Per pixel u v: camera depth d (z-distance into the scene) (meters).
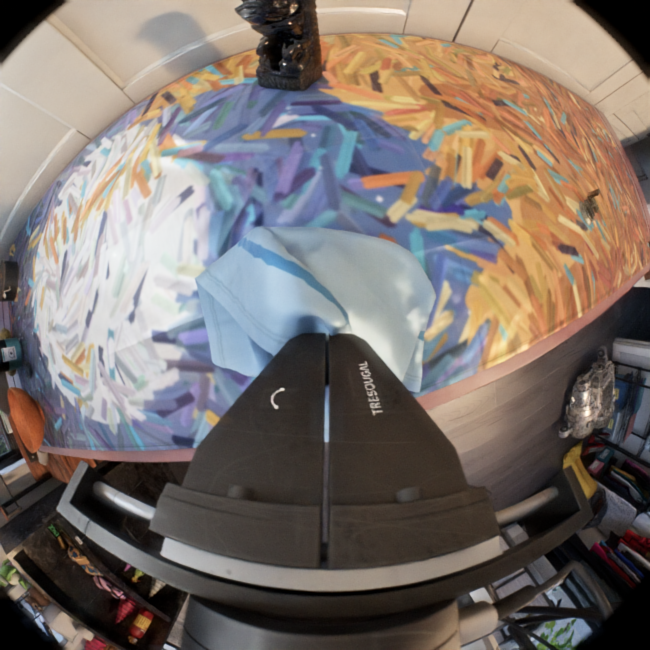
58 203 0.169
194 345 0.175
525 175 0.153
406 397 0.068
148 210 0.168
